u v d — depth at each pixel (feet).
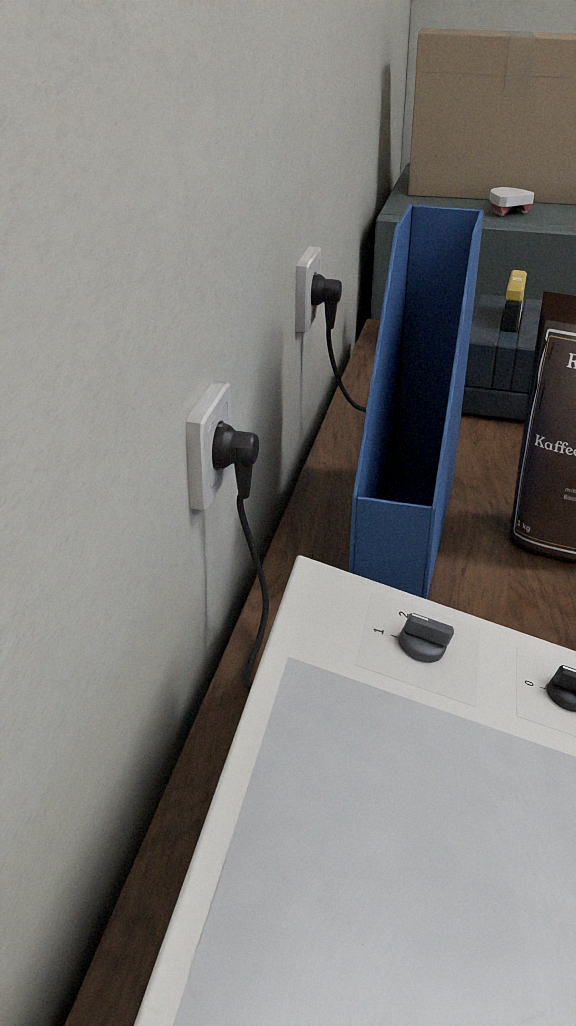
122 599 2.058
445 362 3.285
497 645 2.258
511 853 1.757
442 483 2.816
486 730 2.009
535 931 1.629
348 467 3.618
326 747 1.852
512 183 5.152
